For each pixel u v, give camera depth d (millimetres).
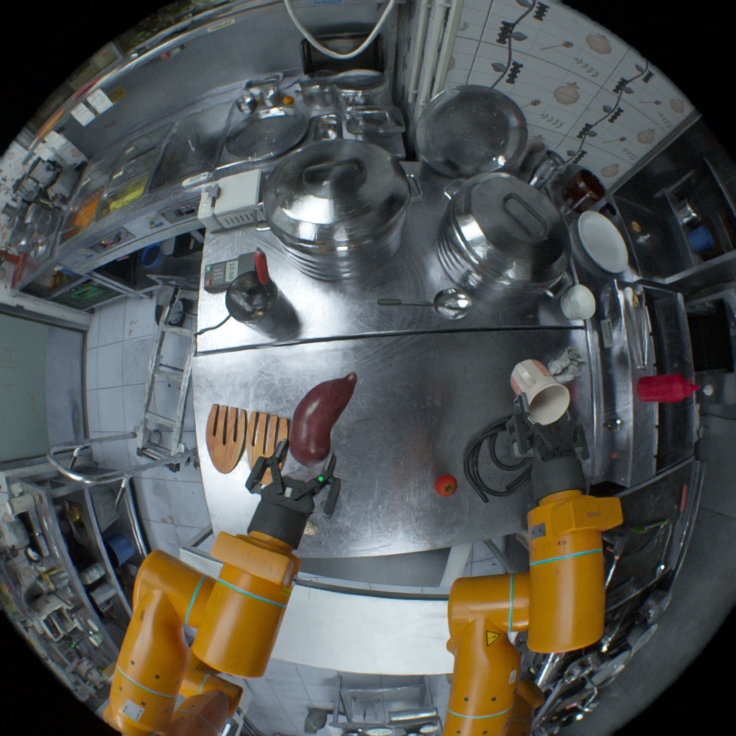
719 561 409
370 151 537
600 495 798
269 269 756
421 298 753
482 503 734
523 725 221
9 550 480
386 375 746
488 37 272
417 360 747
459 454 739
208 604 260
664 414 665
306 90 672
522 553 1259
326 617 741
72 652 455
